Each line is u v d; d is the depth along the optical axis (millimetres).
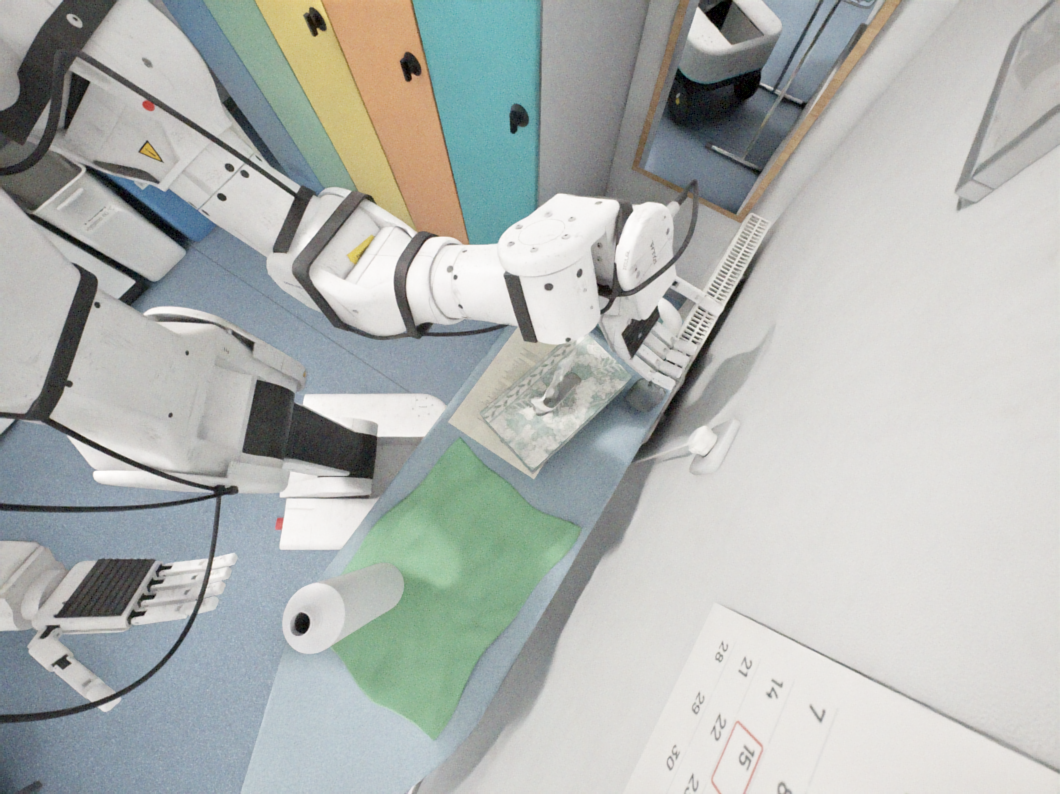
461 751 953
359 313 424
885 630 180
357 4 811
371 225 438
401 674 642
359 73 989
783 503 317
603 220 313
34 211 1377
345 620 475
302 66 1097
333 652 652
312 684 639
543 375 711
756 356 614
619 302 410
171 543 1519
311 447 728
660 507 623
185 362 427
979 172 287
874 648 180
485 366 804
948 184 361
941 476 199
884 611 186
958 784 121
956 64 520
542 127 843
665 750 261
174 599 450
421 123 1018
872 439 263
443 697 634
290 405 633
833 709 173
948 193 352
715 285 1036
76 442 395
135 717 1349
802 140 1023
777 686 208
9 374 265
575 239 297
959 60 518
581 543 707
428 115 977
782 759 181
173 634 1427
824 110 943
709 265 1566
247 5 1007
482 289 355
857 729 159
